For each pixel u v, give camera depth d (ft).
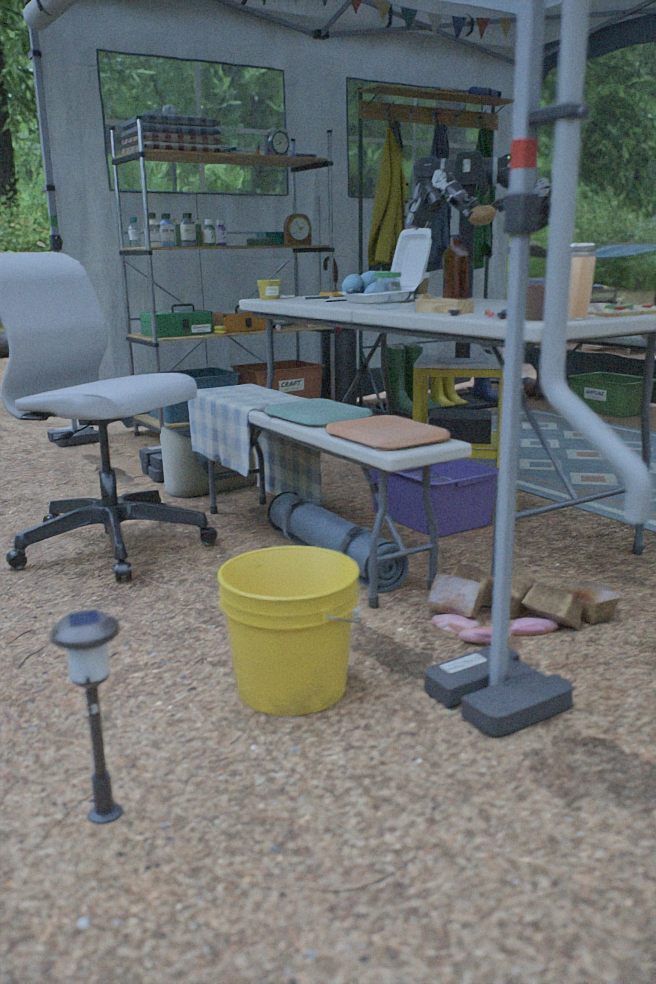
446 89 14.612
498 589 5.330
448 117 15.274
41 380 8.221
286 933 3.695
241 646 5.373
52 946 3.646
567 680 5.482
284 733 5.221
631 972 3.468
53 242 12.594
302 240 13.755
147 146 11.776
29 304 7.882
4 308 7.604
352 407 7.880
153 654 6.272
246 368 14.519
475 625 6.522
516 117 4.545
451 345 10.587
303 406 8.007
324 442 7.123
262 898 3.897
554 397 4.676
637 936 3.649
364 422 7.189
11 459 12.381
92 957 3.585
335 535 7.746
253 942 3.650
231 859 4.151
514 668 5.649
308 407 7.969
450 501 8.655
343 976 3.471
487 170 9.861
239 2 13.492
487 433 10.637
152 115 11.751
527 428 13.890
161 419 12.730
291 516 8.450
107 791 4.430
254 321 13.460
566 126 4.313
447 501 8.631
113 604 7.181
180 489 10.230
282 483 9.720
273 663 5.277
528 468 11.378
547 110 4.368
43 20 11.160
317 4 14.209
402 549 7.110
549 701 5.290
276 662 5.270
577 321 6.416
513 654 5.846
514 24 16.536
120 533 7.839
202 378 13.018
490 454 10.516
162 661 6.159
